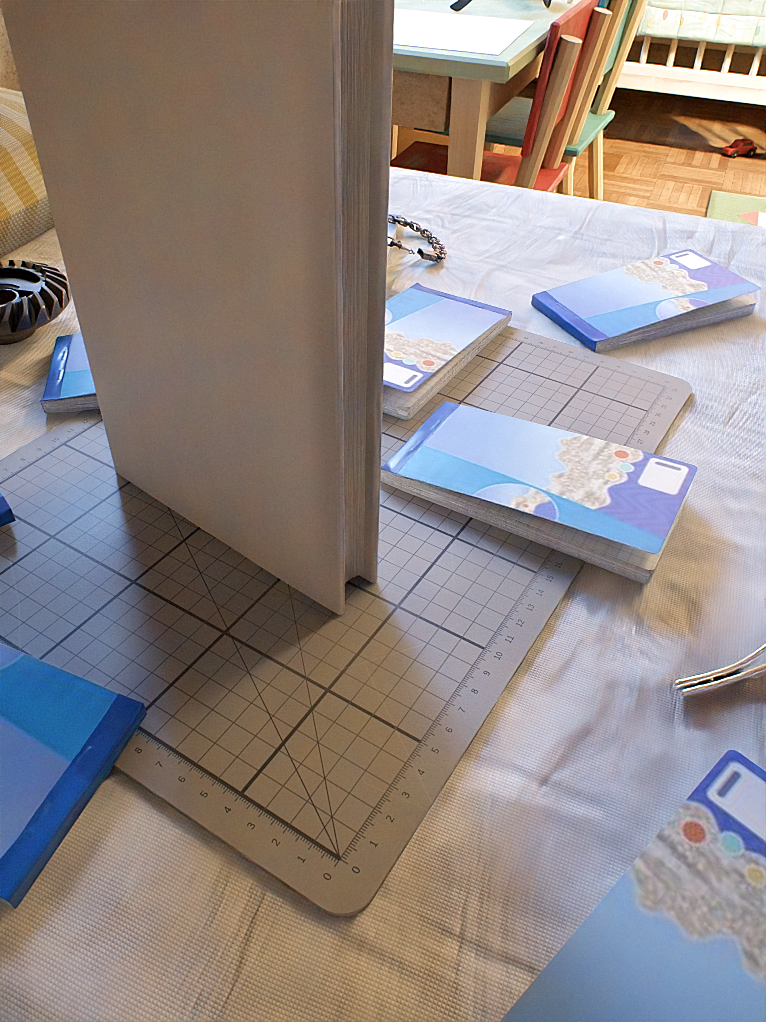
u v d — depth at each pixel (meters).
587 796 0.272
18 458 0.400
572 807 0.269
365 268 0.252
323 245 0.227
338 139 0.207
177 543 0.357
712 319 0.526
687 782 0.277
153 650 0.311
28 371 0.466
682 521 0.380
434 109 0.998
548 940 0.237
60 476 0.390
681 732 0.292
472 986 0.227
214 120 0.228
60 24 0.249
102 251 0.299
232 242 0.250
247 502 0.325
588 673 0.311
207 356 0.290
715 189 2.039
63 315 0.518
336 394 0.257
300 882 0.245
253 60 0.208
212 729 0.285
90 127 0.266
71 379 0.440
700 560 0.360
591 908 0.244
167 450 0.346
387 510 0.377
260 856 0.251
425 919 0.241
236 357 0.279
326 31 0.191
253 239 0.243
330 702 0.295
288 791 0.268
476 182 0.703
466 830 0.262
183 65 0.225
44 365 0.472
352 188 0.233
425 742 0.283
